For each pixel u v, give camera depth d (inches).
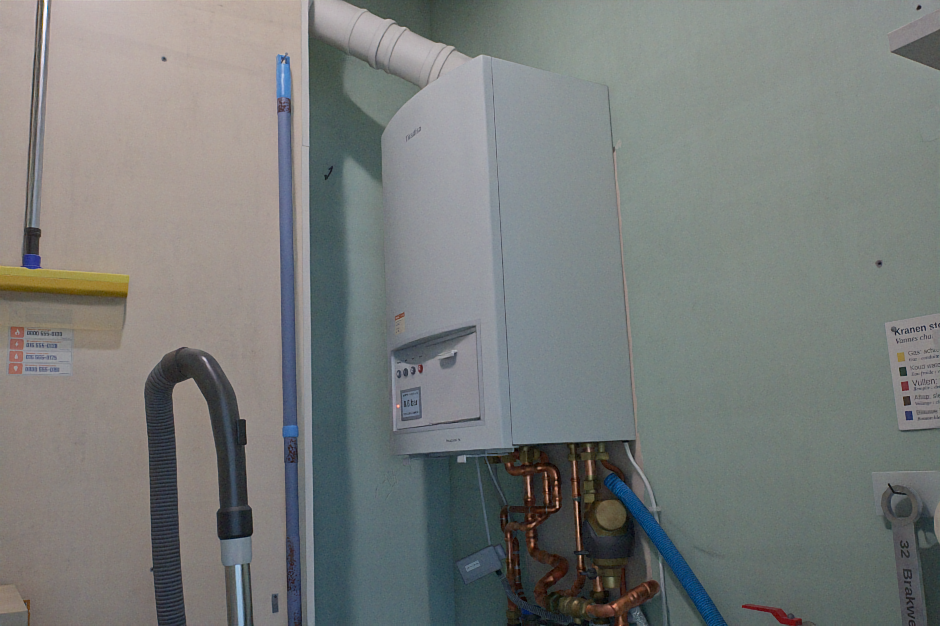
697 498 56.68
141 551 54.31
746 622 52.59
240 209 61.93
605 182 65.02
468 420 59.62
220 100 62.60
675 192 60.01
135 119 59.03
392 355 70.11
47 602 51.02
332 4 70.88
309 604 59.37
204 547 56.41
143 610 53.75
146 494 55.09
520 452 66.78
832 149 49.07
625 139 64.96
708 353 56.54
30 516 51.36
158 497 46.37
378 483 81.37
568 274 61.43
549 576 64.10
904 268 44.86
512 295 58.44
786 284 51.39
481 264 58.79
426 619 81.48
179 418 57.04
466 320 59.38
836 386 48.04
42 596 50.93
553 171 62.43
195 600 55.51
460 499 83.47
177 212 59.44
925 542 43.06
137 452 55.26
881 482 44.77
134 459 55.08
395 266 69.30
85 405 54.11
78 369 54.26
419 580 81.82
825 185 49.36
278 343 61.65
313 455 78.45
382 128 88.71
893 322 45.12
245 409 59.52
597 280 62.81
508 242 59.08
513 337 57.86
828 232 49.02
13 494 51.09
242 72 63.92
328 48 86.98
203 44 62.66
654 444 60.50
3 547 50.32
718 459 55.29
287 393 59.06
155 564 45.91
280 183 62.45
